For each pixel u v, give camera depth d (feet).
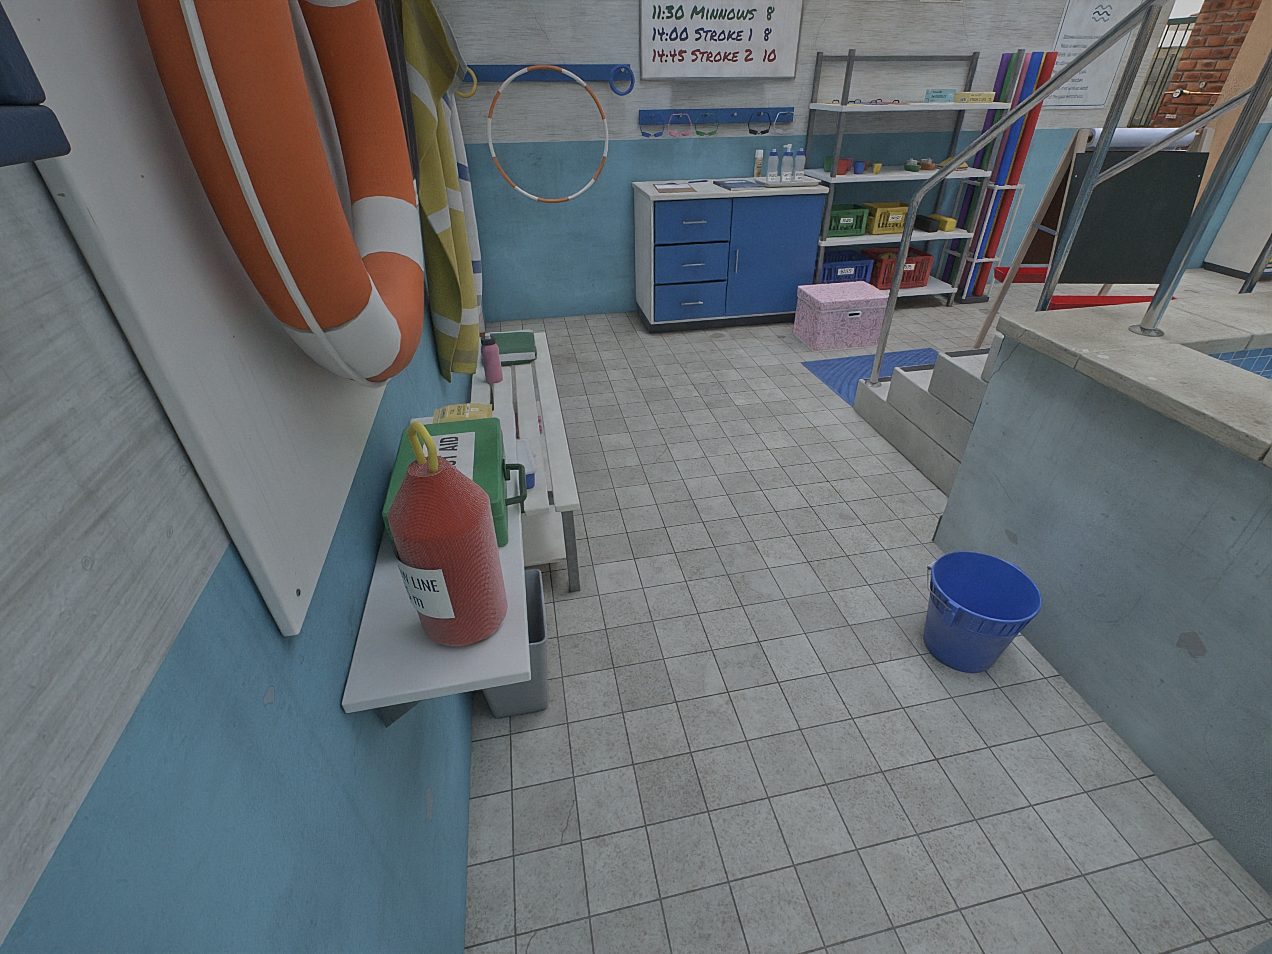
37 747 0.990
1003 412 5.843
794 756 4.912
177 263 1.465
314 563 2.069
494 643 2.517
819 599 6.381
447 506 2.134
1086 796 4.625
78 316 1.202
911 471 8.429
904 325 13.338
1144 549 4.619
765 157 12.969
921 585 6.547
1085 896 4.063
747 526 7.422
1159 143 7.351
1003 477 5.947
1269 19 13.976
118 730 1.170
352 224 3.112
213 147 1.423
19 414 1.036
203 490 1.564
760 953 3.811
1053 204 10.079
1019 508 5.794
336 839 2.113
